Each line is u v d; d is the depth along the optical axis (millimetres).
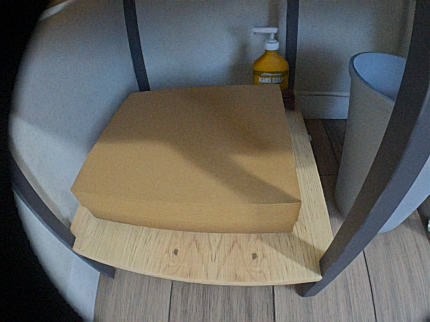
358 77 280
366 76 396
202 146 292
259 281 228
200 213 238
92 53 353
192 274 231
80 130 339
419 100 83
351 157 360
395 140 107
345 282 331
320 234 273
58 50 243
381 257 359
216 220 247
